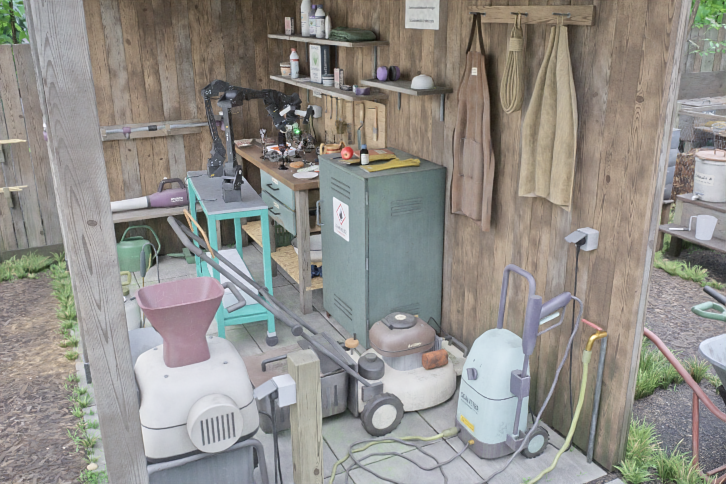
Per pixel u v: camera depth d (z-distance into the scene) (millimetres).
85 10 4480
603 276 2602
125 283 3683
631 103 2352
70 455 2885
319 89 4280
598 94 2484
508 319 3213
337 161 3647
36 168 4808
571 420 2797
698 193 4777
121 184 4914
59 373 3538
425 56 3526
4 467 2817
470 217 3263
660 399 3258
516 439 2753
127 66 4695
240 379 2167
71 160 1507
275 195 4265
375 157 3631
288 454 2880
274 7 5015
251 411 2192
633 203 2412
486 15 2979
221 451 2151
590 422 2797
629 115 2368
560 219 2774
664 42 2193
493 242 3228
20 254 4916
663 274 4753
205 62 4916
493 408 2732
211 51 4911
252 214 3508
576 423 2879
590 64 2497
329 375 3210
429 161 3626
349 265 3649
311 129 5173
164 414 2061
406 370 3185
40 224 4932
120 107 4755
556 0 2605
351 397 3044
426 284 3666
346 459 2835
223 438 2093
